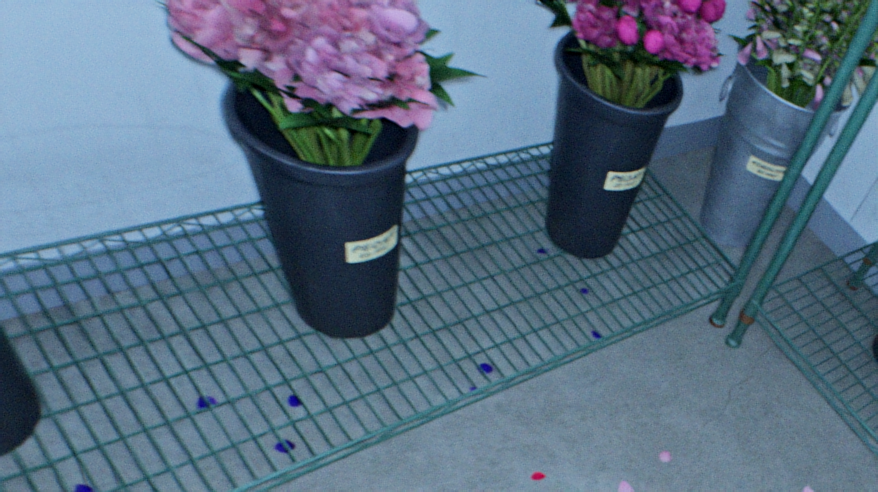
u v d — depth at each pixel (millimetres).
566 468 1238
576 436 1277
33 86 851
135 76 911
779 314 1632
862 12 1199
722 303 1493
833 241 1809
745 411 1448
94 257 1023
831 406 1541
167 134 989
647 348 1441
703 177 1792
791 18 1345
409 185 1293
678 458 1331
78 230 1012
